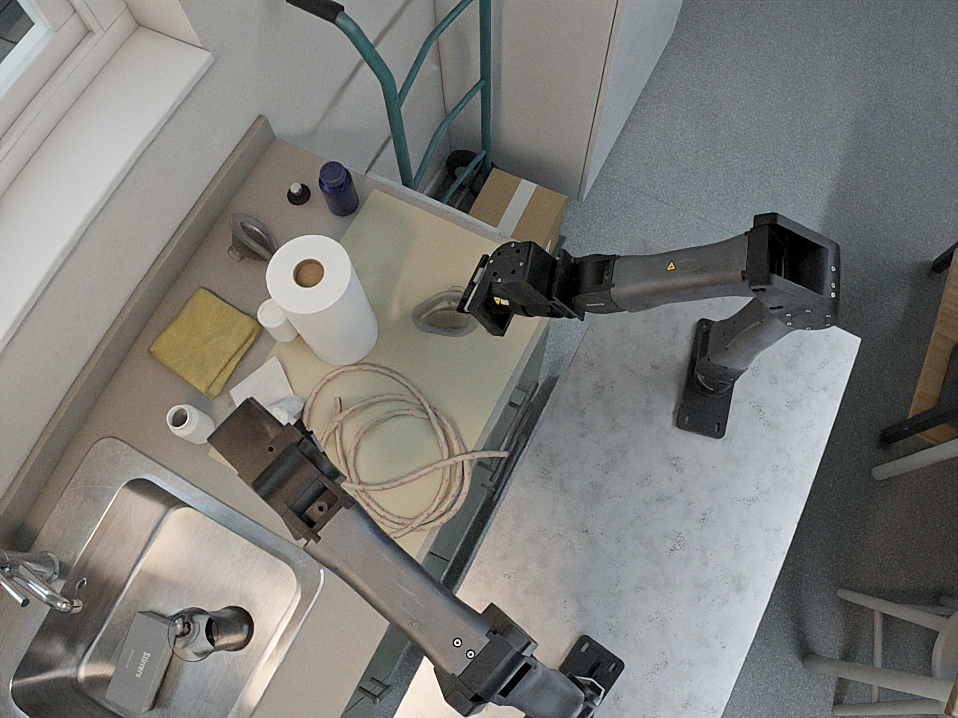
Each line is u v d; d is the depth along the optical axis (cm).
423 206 118.9
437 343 110.9
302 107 130.8
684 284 77.1
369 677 125.4
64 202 90.3
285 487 57.7
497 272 87.2
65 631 104.0
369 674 123.0
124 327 107.9
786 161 224.0
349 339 101.1
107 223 96.5
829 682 173.6
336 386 109.0
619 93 179.1
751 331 85.3
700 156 225.0
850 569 182.9
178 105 96.7
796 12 244.9
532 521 104.4
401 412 106.5
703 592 100.5
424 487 103.7
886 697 171.7
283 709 94.1
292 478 58.0
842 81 234.5
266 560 116.7
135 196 99.5
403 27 152.9
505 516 104.7
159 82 96.3
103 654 111.7
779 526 103.2
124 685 105.7
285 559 100.6
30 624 97.6
